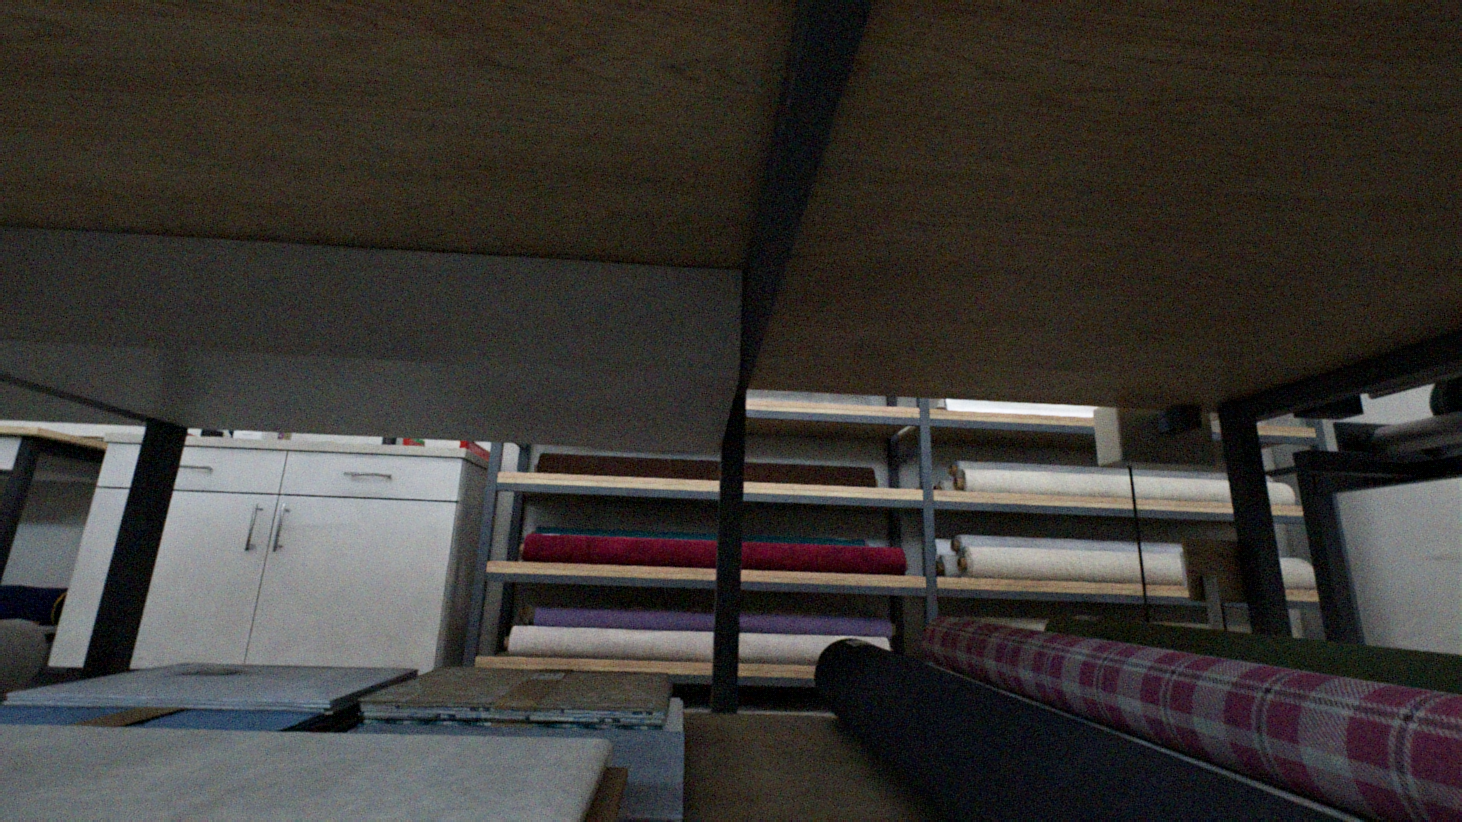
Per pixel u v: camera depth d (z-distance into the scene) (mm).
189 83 554
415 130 604
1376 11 447
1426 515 2543
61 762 351
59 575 2759
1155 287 862
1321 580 1416
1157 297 891
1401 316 924
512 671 1067
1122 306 923
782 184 591
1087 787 396
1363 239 730
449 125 595
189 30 499
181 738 407
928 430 2673
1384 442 1423
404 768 362
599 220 747
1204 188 648
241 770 349
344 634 2332
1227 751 517
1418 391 2593
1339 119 549
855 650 1017
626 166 646
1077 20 462
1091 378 1242
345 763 367
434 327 807
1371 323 951
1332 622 1387
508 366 801
